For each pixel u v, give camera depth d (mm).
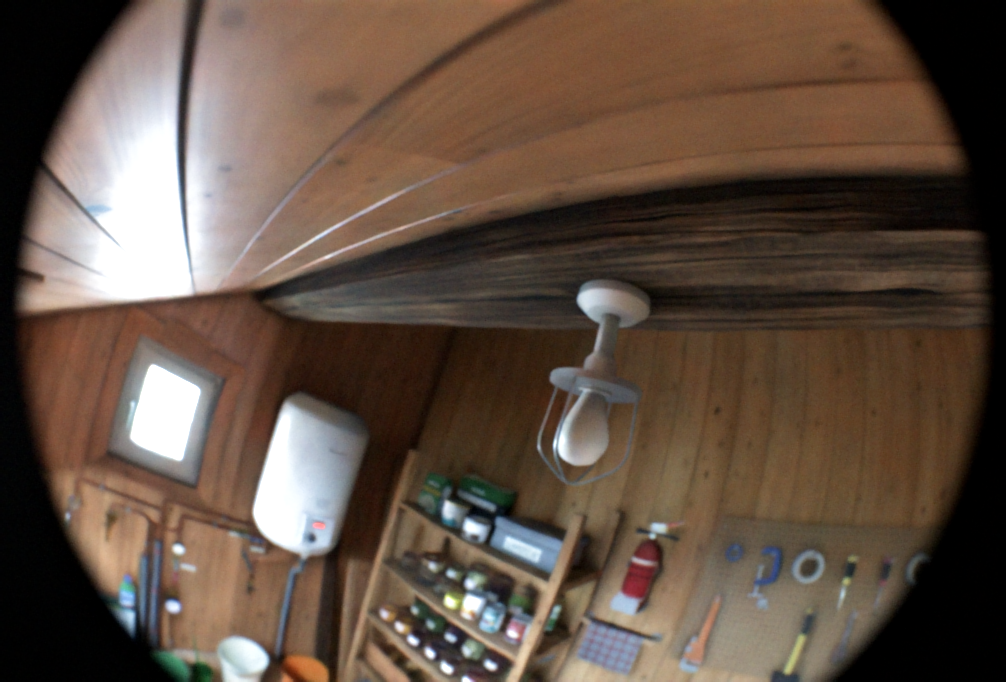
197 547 1005
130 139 86
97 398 746
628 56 109
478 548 1115
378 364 1960
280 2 59
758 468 1006
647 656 842
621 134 192
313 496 1177
